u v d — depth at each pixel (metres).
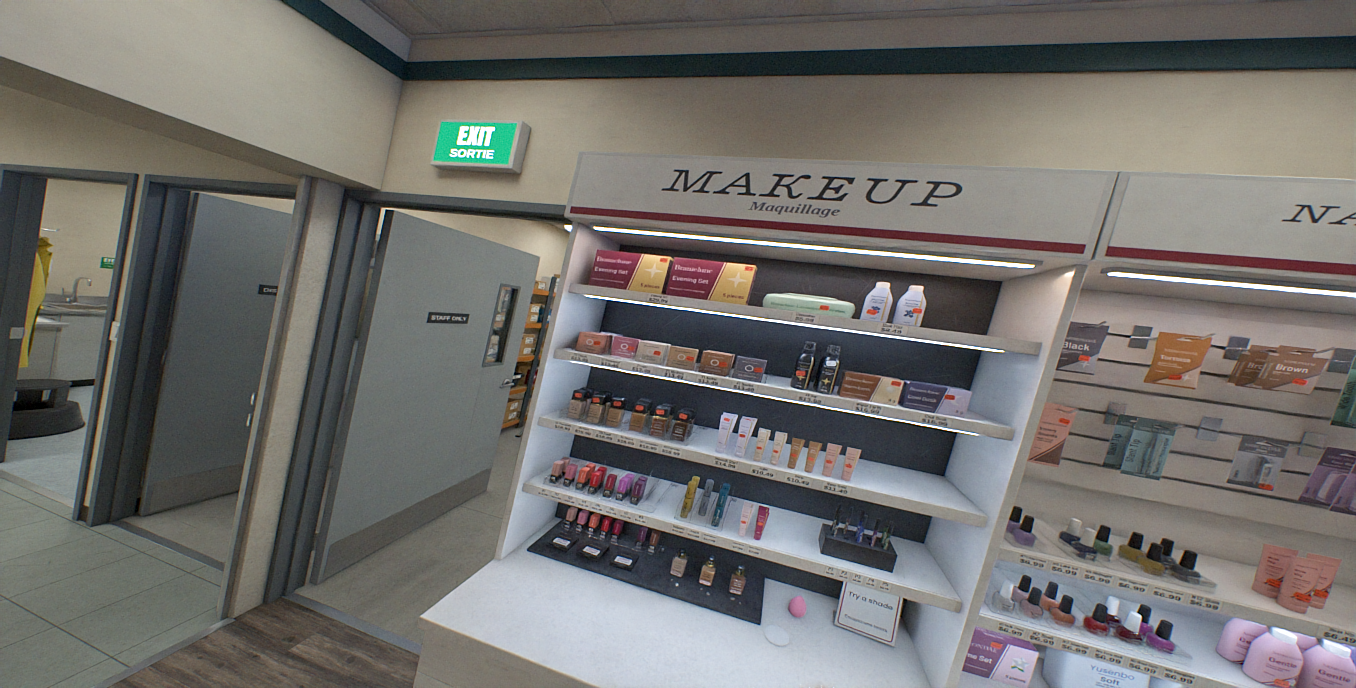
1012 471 0.721
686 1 1.054
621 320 1.166
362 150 1.325
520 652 0.740
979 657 0.835
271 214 2.059
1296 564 0.670
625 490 0.970
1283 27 0.829
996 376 0.854
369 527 1.817
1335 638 0.632
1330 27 0.811
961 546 0.815
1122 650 0.709
